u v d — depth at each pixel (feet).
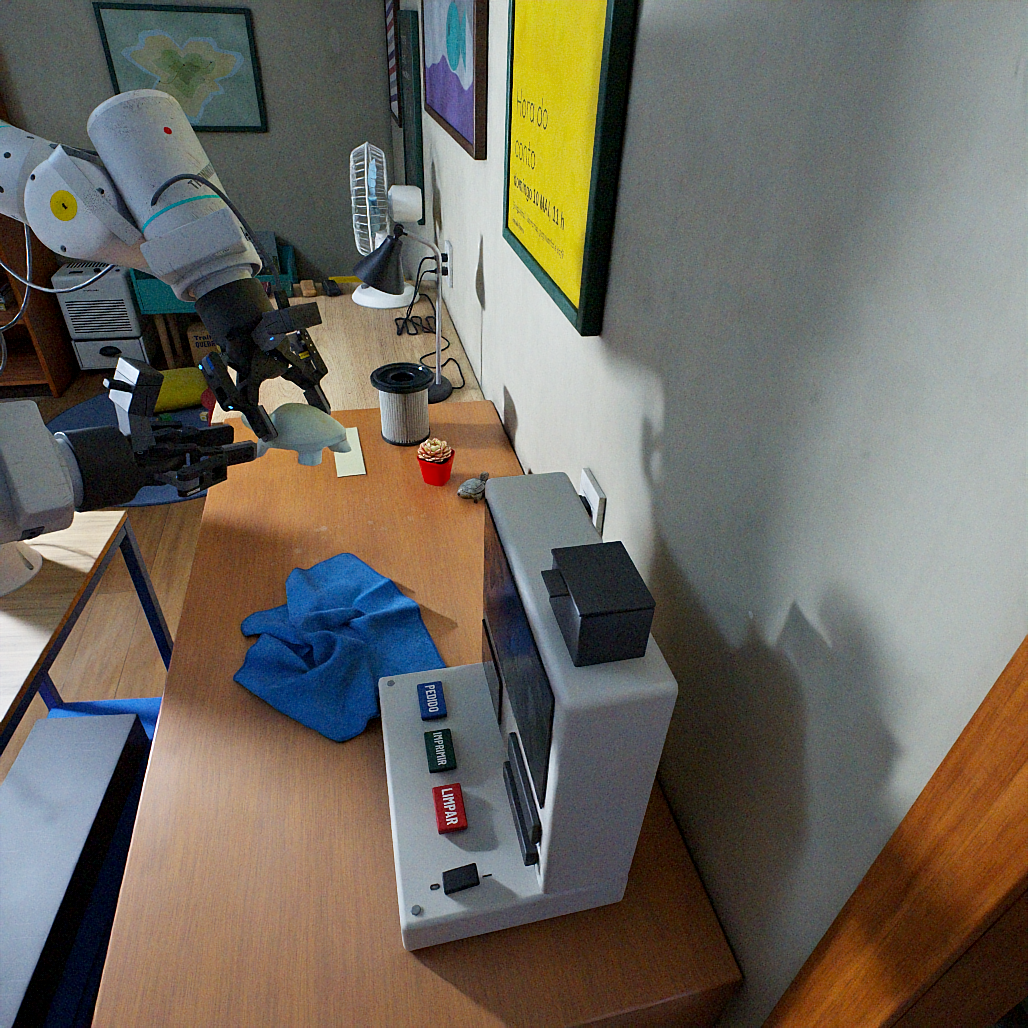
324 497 4.060
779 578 1.724
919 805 1.273
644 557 2.578
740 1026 2.182
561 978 2.083
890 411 1.304
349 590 3.390
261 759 2.642
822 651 1.583
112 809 4.840
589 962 2.122
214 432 2.431
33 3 9.544
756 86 1.606
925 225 1.180
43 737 5.078
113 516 4.705
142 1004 1.976
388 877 2.304
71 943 4.248
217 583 3.424
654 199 2.190
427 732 2.545
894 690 1.368
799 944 1.799
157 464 2.126
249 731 2.740
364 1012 1.988
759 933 2.003
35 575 4.193
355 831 2.428
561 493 2.279
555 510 2.200
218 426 2.446
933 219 1.163
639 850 2.419
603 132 2.346
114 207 2.324
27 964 3.881
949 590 1.211
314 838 2.401
